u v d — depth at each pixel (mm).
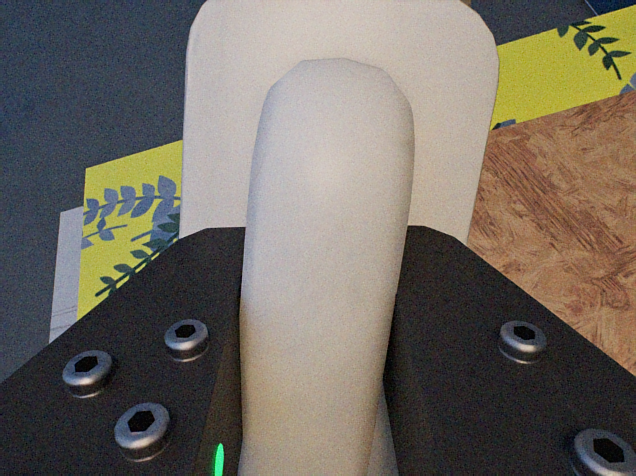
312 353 72
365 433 80
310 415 75
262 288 72
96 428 53
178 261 85
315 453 77
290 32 95
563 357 62
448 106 98
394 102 73
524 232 384
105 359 59
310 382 74
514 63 471
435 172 101
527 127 430
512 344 61
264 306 72
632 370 323
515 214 393
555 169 405
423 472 56
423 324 68
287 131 69
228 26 96
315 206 67
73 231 492
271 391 75
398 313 72
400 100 76
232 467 70
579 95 438
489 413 54
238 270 82
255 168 72
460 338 66
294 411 75
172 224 466
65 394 58
